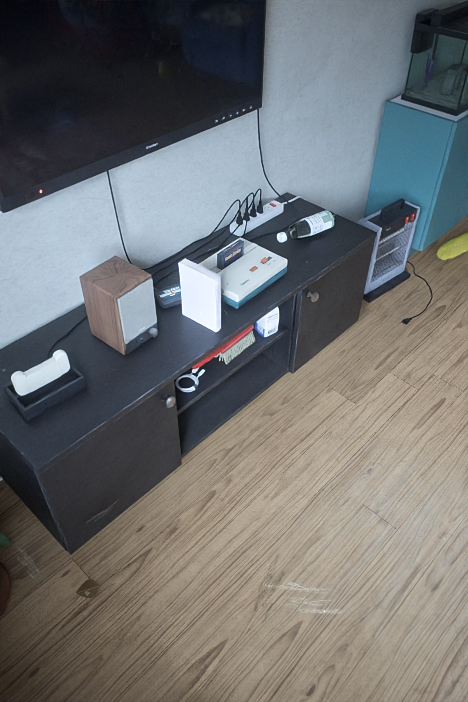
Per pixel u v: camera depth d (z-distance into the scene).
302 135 2.205
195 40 1.490
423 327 2.459
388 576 1.663
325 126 2.290
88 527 1.592
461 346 2.374
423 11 2.353
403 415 2.103
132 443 1.548
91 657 1.499
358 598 1.616
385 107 2.490
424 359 2.316
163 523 1.780
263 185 2.178
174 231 1.937
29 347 1.599
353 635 1.544
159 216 1.850
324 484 1.886
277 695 1.438
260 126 1.999
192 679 1.463
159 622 1.565
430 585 1.644
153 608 1.592
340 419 2.087
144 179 1.726
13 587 1.631
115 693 1.439
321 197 2.535
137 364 1.554
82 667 1.482
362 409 2.122
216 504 1.830
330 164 2.456
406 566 1.685
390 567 1.682
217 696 1.436
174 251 1.987
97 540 1.737
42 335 1.636
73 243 1.647
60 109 1.307
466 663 1.495
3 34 1.138
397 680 1.465
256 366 2.115
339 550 1.720
